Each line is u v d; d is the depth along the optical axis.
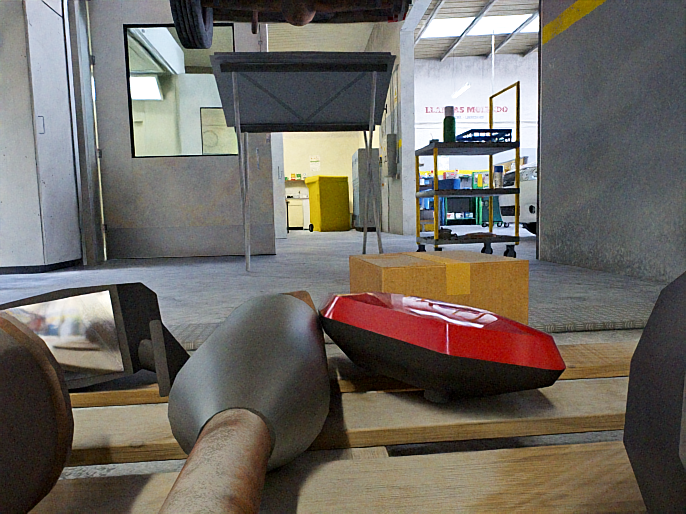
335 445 0.464
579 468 0.383
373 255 1.121
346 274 2.857
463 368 0.430
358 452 0.459
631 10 2.379
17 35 3.246
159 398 0.593
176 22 2.819
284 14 3.025
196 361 0.367
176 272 3.225
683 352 0.159
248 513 0.219
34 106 3.299
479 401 0.525
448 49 12.827
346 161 13.558
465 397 0.537
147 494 0.363
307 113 3.422
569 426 0.483
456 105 13.679
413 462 0.399
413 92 7.745
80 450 0.443
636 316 1.419
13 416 0.246
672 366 0.163
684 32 2.059
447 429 0.472
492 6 9.951
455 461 0.399
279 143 7.738
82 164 3.852
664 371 0.168
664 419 0.161
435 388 0.482
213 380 0.338
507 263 0.908
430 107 13.620
